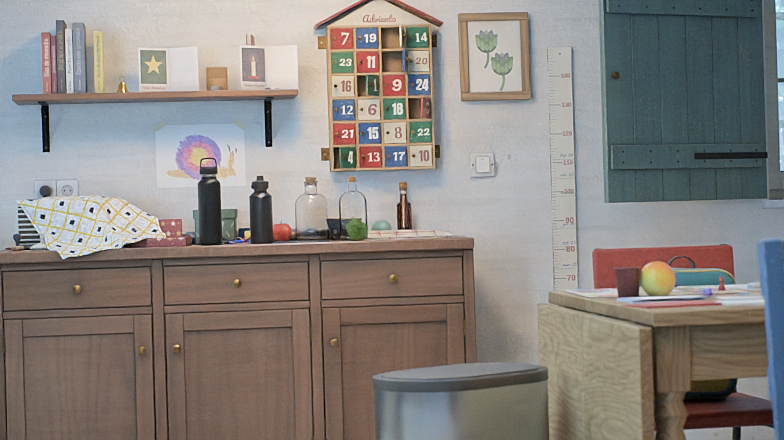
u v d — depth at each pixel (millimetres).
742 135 5983
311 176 5897
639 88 5787
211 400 5403
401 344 5479
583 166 6017
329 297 5443
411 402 3614
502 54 5961
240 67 5690
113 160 5812
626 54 5765
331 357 5443
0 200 5765
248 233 5680
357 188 5917
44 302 5331
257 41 5874
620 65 5753
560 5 6007
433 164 5880
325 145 5903
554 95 5992
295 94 5690
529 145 5993
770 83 6262
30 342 5332
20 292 5322
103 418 5360
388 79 5860
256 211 5425
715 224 6077
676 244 6059
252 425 5419
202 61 5850
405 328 5480
